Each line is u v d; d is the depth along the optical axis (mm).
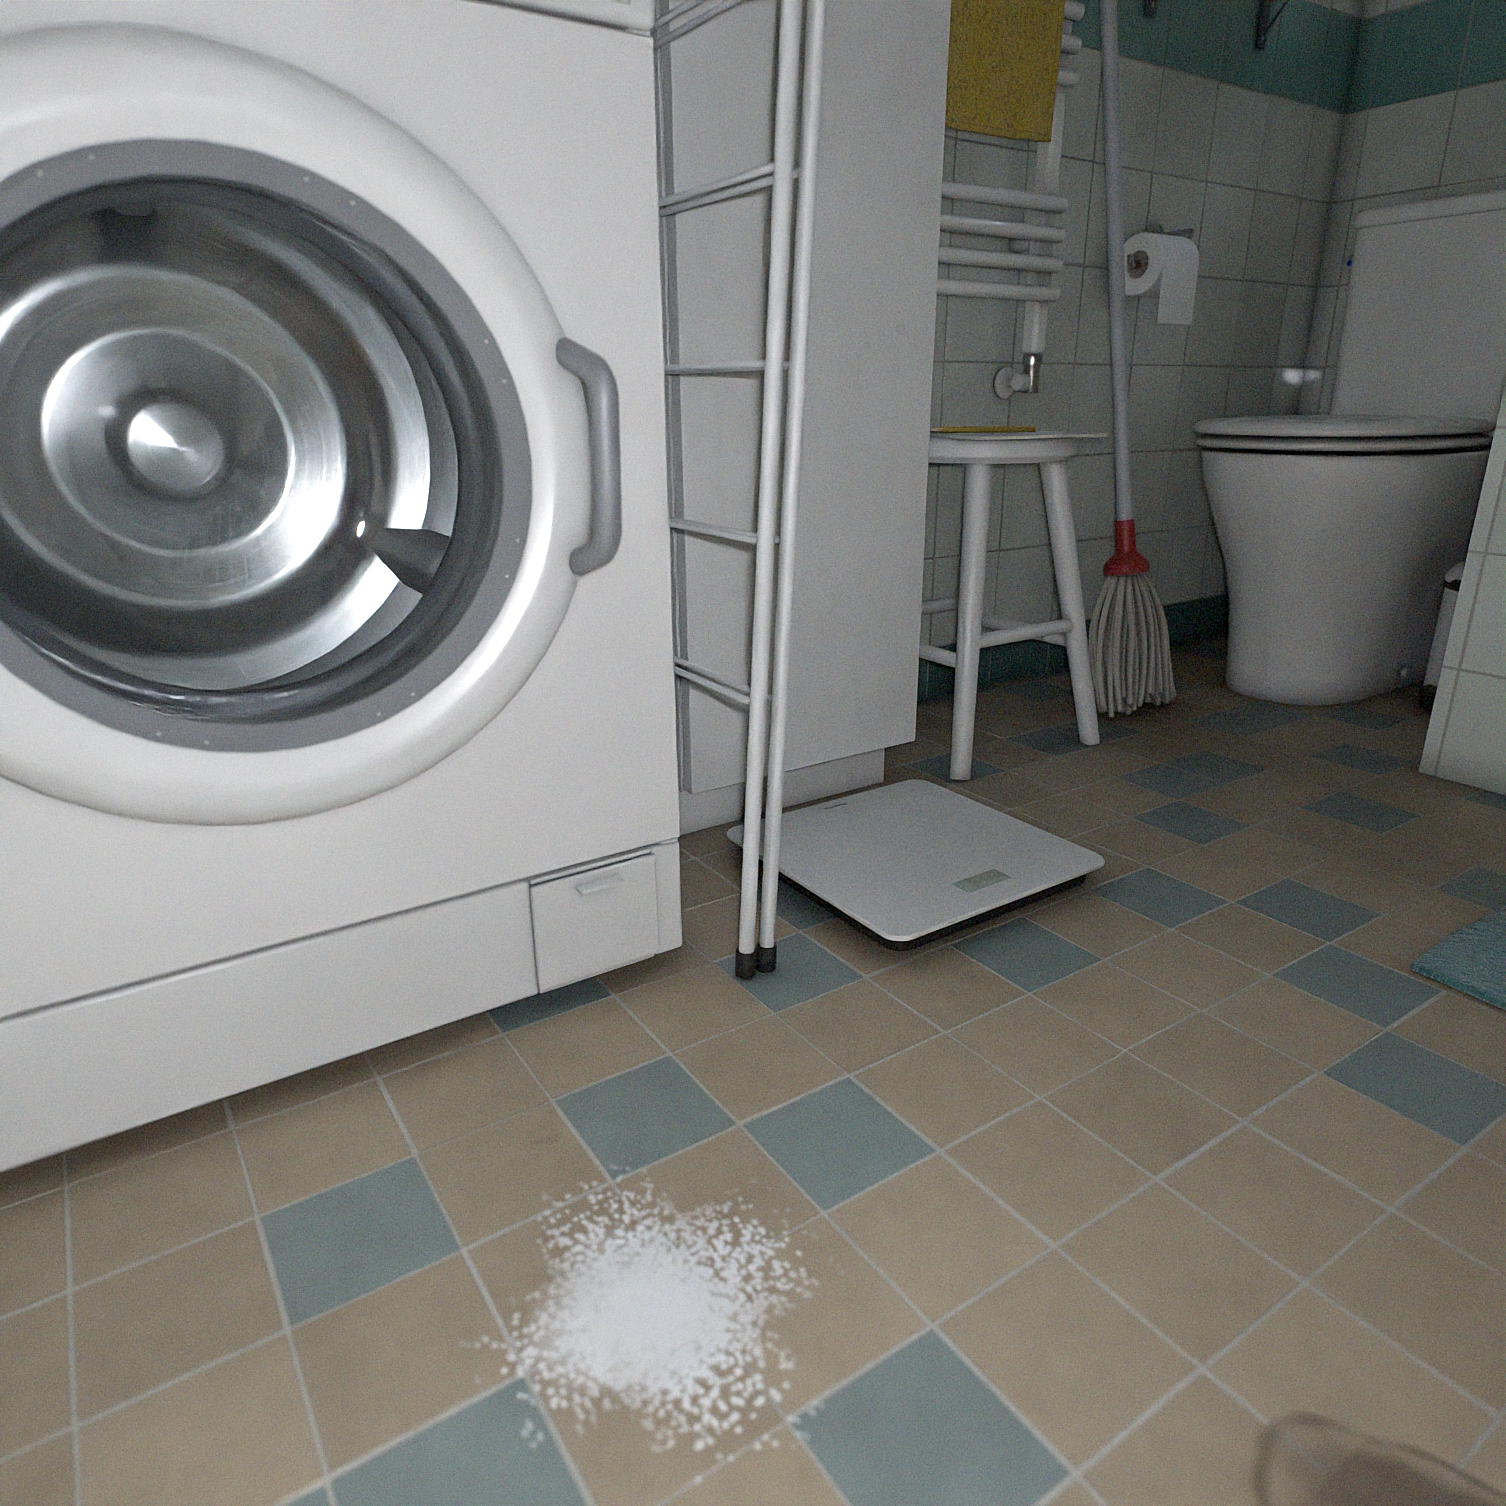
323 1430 515
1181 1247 621
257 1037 735
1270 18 1761
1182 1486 486
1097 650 1625
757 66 948
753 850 871
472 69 642
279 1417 521
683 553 1048
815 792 1308
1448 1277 600
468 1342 562
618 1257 615
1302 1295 588
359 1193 667
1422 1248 620
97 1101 687
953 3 1291
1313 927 992
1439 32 1800
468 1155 699
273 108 552
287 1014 743
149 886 666
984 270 1562
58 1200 663
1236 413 2010
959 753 1365
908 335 1128
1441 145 1828
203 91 533
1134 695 1633
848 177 1033
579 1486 488
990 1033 830
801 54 969
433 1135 719
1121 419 1587
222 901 694
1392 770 1402
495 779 782
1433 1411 522
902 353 1130
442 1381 540
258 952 722
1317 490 1513
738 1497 482
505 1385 538
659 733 854
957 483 1650
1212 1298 586
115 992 676
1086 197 1638
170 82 525
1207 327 1891
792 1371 544
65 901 642
